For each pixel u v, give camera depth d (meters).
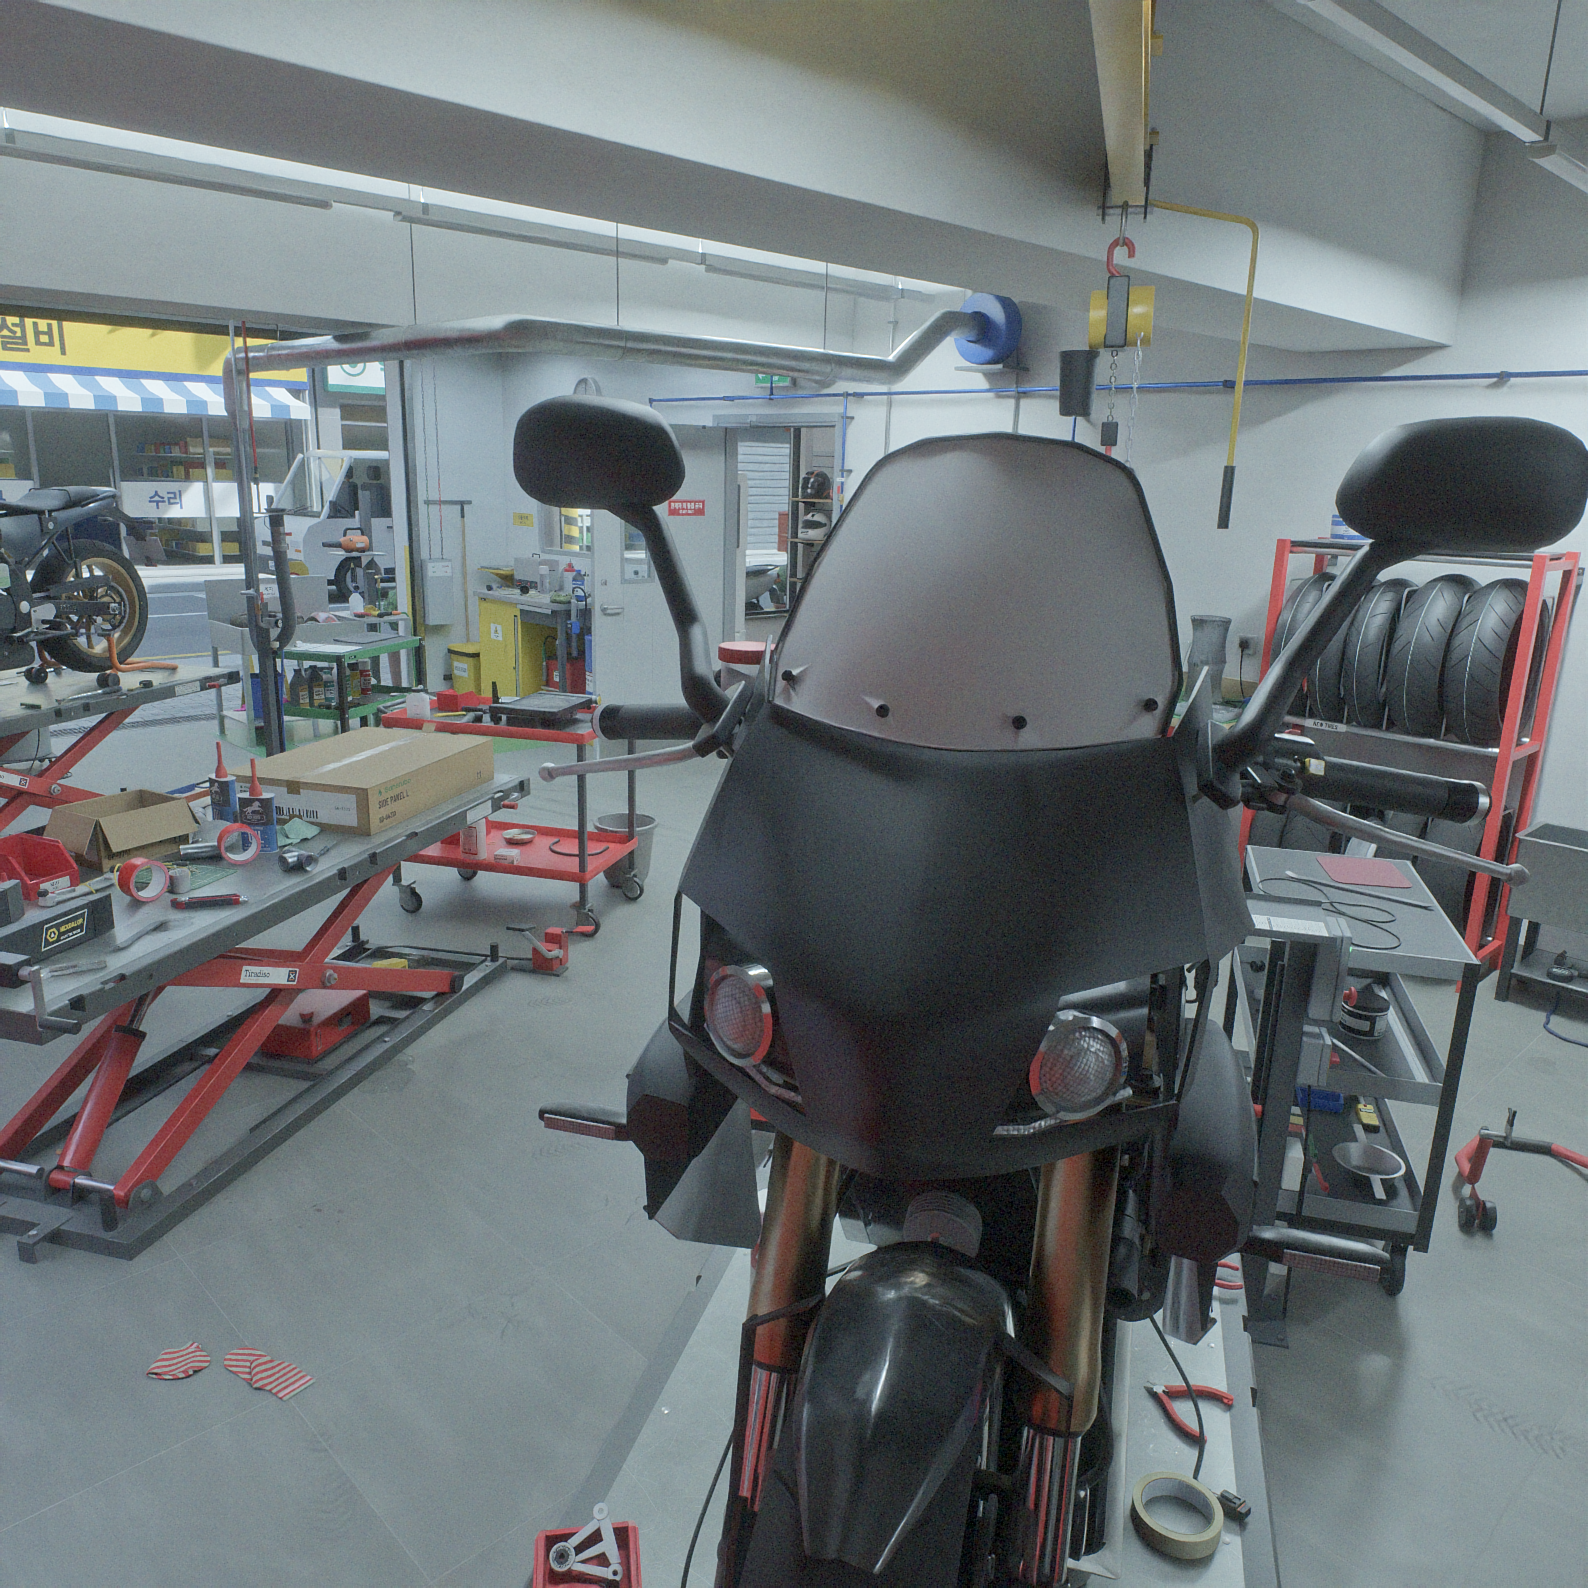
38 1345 2.620
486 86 1.919
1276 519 5.371
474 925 5.048
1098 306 2.908
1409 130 4.137
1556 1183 3.391
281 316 4.895
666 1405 1.561
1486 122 4.442
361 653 6.441
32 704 5.223
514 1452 2.372
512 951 4.791
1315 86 3.654
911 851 0.686
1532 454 0.698
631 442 0.830
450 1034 4.086
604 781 7.387
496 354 9.423
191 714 8.957
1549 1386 2.623
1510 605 4.329
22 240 4.169
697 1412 1.551
